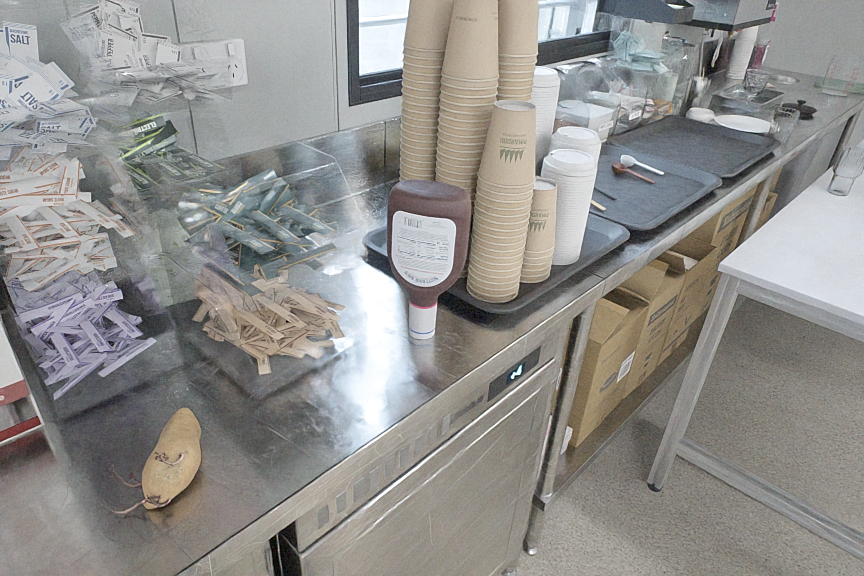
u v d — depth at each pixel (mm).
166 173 849
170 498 628
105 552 587
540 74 1116
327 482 691
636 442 1984
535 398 1080
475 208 949
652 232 1263
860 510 1792
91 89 792
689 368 1578
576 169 1024
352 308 968
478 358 874
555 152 1070
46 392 771
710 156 1697
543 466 1442
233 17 1005
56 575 565
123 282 1000
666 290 1665
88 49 762
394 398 793
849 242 1538
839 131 2820
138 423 734
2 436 693
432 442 861
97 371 810
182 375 812
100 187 958
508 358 916
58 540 596
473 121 910
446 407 832
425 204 773
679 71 2406
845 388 2275
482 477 1046
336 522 758
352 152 1301
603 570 1585
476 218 947
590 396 1532
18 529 604
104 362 826
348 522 774
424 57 935
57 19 826
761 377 2307
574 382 1289
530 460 1197
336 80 1210
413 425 784
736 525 1726
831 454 1981
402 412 772
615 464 1899
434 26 914
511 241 938
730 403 2171
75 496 640
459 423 903
